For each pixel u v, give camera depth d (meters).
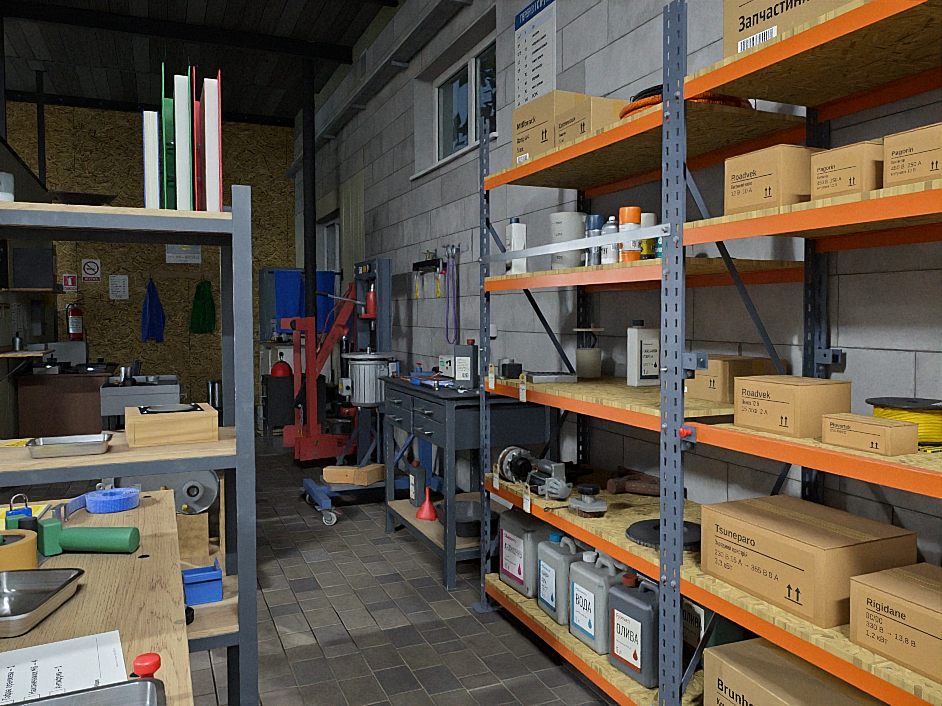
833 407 1.659
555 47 3.440
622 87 2.963
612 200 3.040
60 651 0.806
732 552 1.772
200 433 1.712
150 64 7.364
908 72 1.752
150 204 1.666
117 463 1.551
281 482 5.346
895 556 1.611
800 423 1.621
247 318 1.640
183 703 0.698
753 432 1.708
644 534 2.109
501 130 3.997
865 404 1.970
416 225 5.327
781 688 1.687
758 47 1.605
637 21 2.861
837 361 2.016
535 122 2.776
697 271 2.286
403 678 2.471
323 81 7.916
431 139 5.380
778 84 1.842
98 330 9.050
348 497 4.910
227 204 9.592
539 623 2.590
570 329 3.368
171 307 9.369
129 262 9.160
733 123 2.064
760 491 2.321
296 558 3.685
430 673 2.503
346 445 5.664
